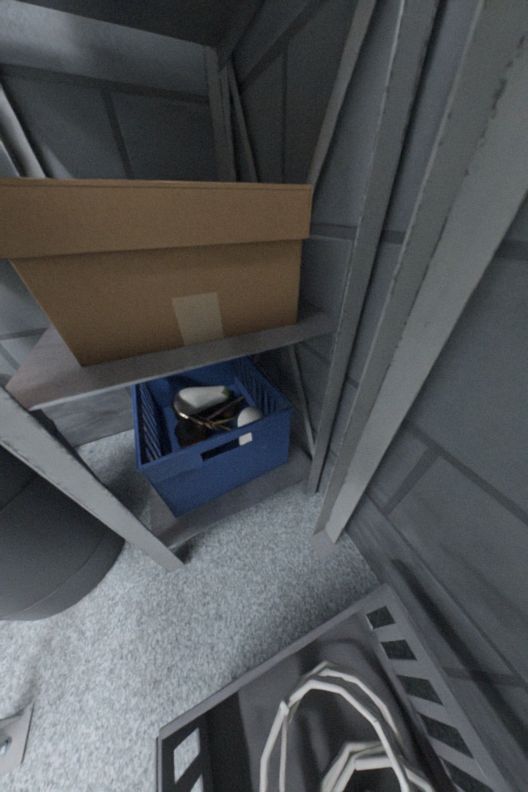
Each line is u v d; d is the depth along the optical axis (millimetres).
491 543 238
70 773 315
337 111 238
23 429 188
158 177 479
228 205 198
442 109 175
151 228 185
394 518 367
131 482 652
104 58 373
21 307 499
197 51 411
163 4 315
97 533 442
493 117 126
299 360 505
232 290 246
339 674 340
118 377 214
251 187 197
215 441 380
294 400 594
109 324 217
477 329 195
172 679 377
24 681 378
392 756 245
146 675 381
